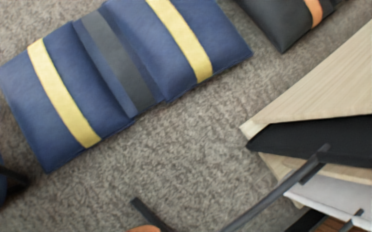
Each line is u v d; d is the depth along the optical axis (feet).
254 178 1.557
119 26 1.443
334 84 1.004
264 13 1.473
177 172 1.508
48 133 1.261
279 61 1.632
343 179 0.967
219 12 1.434
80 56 1.342
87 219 1.426
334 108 0.774
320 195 1.093
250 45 1.616
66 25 1.394
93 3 1.524
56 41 1.316
